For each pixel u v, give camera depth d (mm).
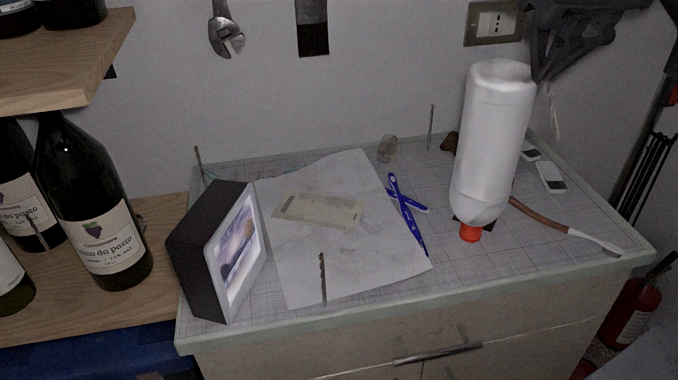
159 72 730
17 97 422
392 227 690
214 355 592
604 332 1447
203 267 489
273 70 769
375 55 790
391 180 747
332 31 748
